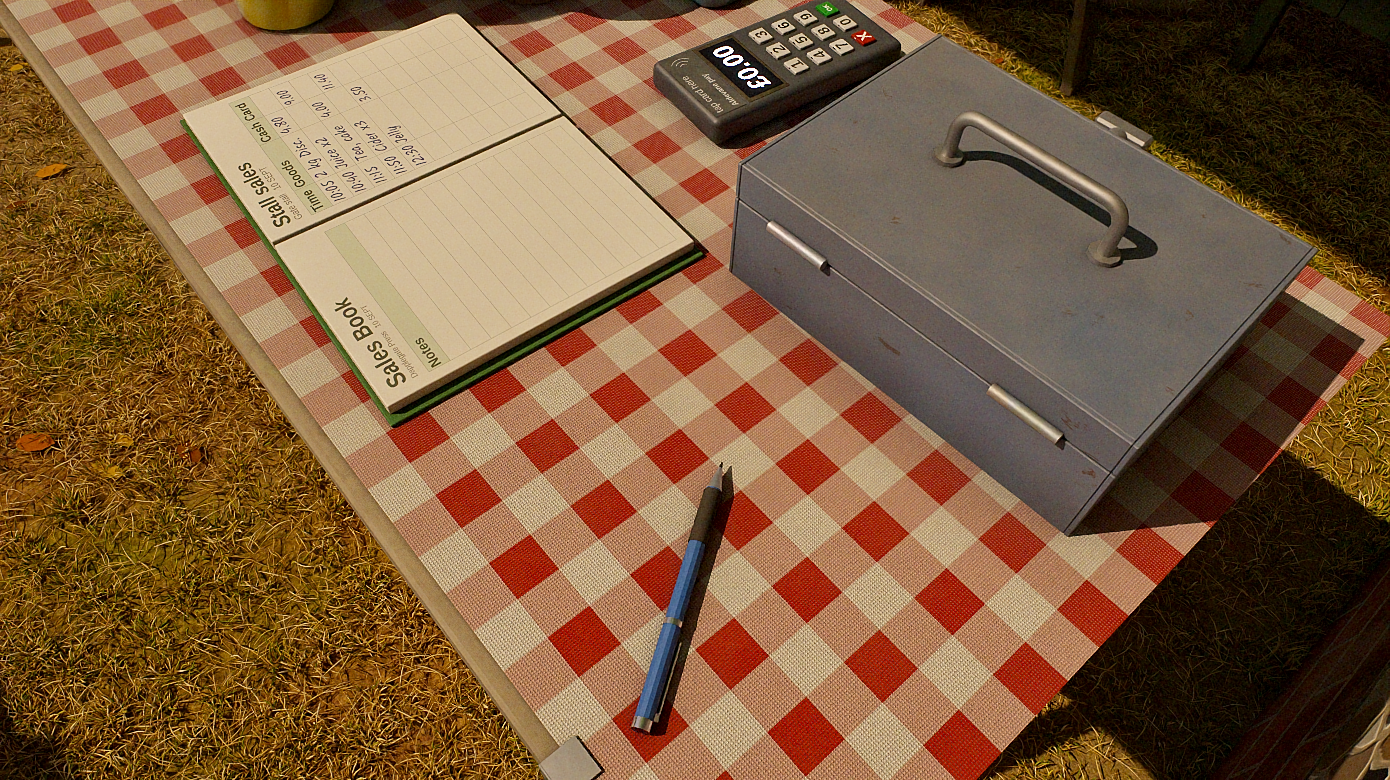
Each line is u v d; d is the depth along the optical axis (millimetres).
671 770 411
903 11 2059
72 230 1608
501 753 1138
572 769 408
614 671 435
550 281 557
